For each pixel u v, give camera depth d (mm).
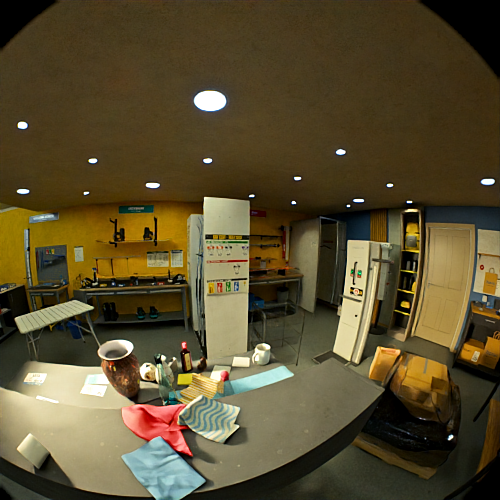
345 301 2094
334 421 298
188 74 505
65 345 1868
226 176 2029
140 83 493
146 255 3137
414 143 690
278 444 262
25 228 1949
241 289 1961
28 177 881
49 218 2209
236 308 1987
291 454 231
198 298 2730
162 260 3261
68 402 409
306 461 247
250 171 1862
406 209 2047
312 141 1114
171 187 2347
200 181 2182
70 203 2208
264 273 3830
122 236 2740
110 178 1658
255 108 803
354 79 417
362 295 1847
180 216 3283
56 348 1709
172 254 3320
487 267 860
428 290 1997
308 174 1811
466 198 956
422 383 669
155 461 194
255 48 363
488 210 736
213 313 1893
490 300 780
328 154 1273
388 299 2734
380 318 2880
